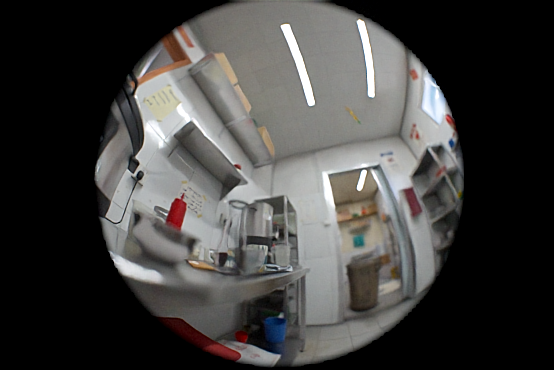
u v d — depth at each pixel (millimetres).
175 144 619
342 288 1002
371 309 761
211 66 683
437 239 649
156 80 385
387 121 1628
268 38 864
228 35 760
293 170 2227
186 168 696
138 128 161
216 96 927
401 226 1137
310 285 1155
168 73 462
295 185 2040
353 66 1052
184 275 112
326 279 1137
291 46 937
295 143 2226
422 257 691
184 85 651
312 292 1094
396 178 1427
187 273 131
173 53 470
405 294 595
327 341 431
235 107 1043
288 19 632
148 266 71
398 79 949
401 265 880
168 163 563
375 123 1721
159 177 495
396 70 843
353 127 1864
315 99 1553
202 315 405
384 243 2779
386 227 2901
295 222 1640
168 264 131
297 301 1039
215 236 818
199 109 844
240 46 923
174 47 420
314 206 1724
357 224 3474
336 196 3773
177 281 78
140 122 160
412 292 506
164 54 751
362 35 609
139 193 362
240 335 414
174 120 602
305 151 2372
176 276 92
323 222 1524
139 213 110
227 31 707
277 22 673
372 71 1026
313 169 2091
